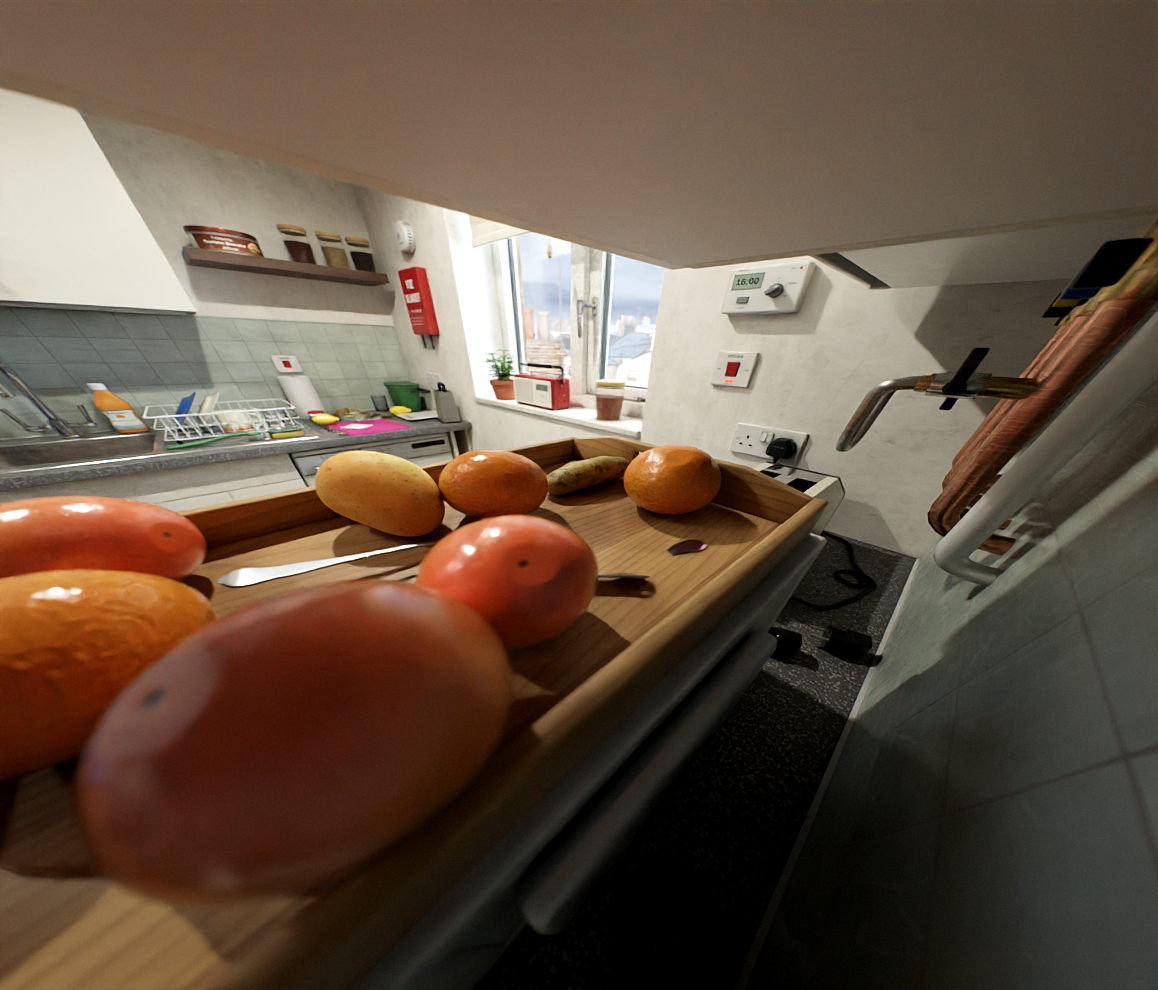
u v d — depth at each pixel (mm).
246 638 66
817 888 210
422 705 67
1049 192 134
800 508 282
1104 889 89
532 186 144
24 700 93
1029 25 67
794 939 196
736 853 267
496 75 85
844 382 621
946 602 351
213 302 1331
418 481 244
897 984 123
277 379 1554
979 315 485
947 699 222
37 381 1163
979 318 486
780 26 69
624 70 82
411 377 1889
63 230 908
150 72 87
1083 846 100
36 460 1159
